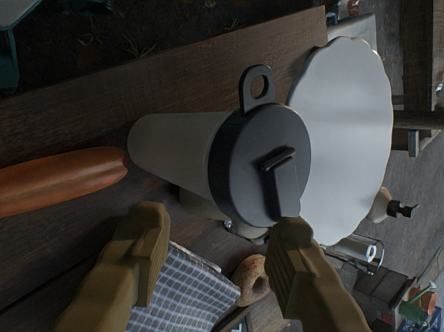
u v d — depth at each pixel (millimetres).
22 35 1040
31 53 1064
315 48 572
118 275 117
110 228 387
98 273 117
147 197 412
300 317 135
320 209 443
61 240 353
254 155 239
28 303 342
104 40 1204
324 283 131
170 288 377
